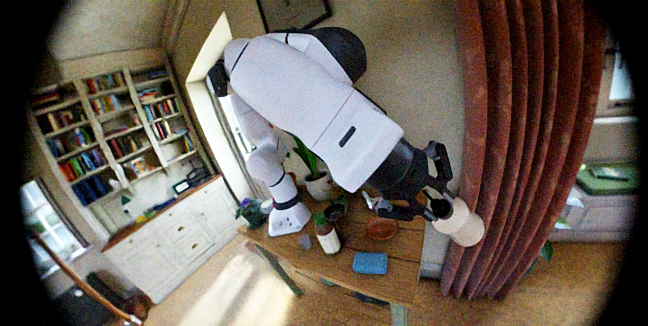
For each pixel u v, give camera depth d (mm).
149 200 1467
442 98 507
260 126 569
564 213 593
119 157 1099
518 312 497
